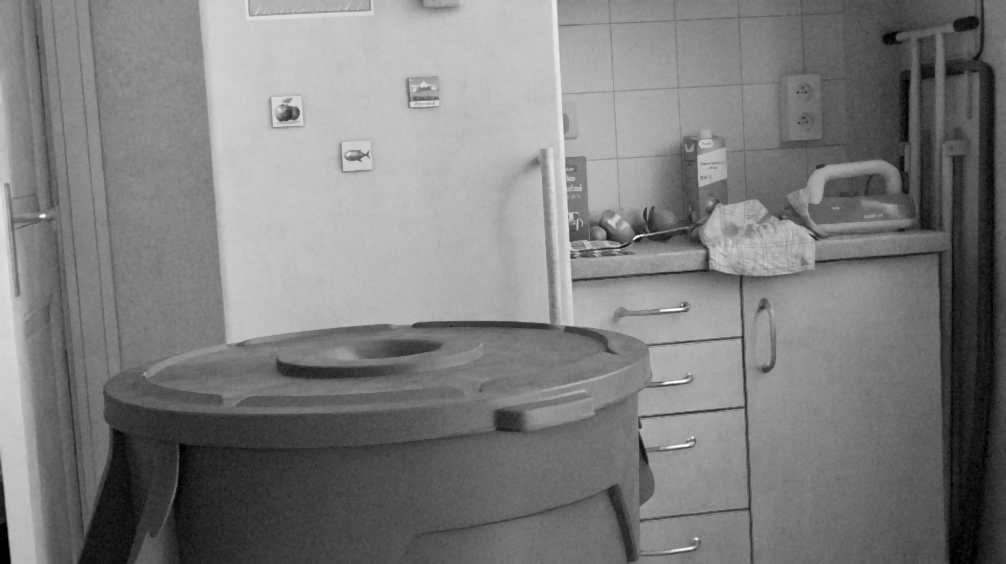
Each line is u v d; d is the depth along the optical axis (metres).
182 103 2.865
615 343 1.731
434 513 1.438
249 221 2.243
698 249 2.623
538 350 1.740
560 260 2.338
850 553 2.740
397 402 1.432
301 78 2.236
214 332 2.920
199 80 2.867
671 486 2.662
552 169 2.261
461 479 1.442
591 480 1.547
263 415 1.413
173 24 2.847
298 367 1.645
